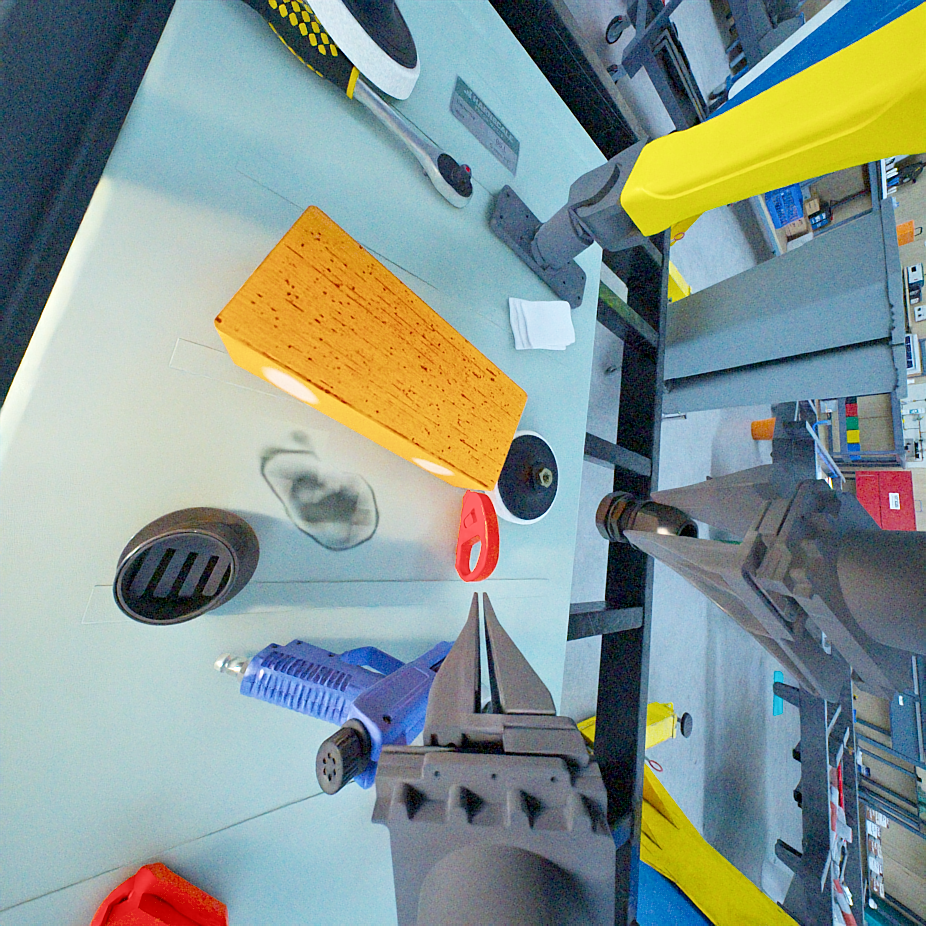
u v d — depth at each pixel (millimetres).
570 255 382
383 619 277
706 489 206
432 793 96
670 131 2232
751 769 2594
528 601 382
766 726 2907
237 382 224
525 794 93
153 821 190
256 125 240
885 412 4041
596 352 1528
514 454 343
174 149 211
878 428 4061
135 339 196
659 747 1703
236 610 217
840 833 1731
